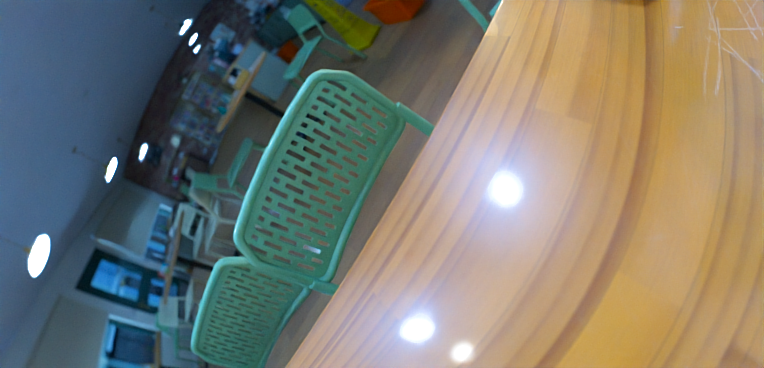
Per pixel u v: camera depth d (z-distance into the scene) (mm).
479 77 186
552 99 134
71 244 2241
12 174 693
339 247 526
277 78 3465
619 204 86
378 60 1884
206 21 5177
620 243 80
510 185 140
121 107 3214
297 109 444
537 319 98
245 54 3045
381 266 186
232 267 466
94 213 3273
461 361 115
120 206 4177
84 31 1096
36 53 608
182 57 5209
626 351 56
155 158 5704
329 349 185
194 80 5693
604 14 109
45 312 1108
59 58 917
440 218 168
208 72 5866
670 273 54
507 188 141
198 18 4994
